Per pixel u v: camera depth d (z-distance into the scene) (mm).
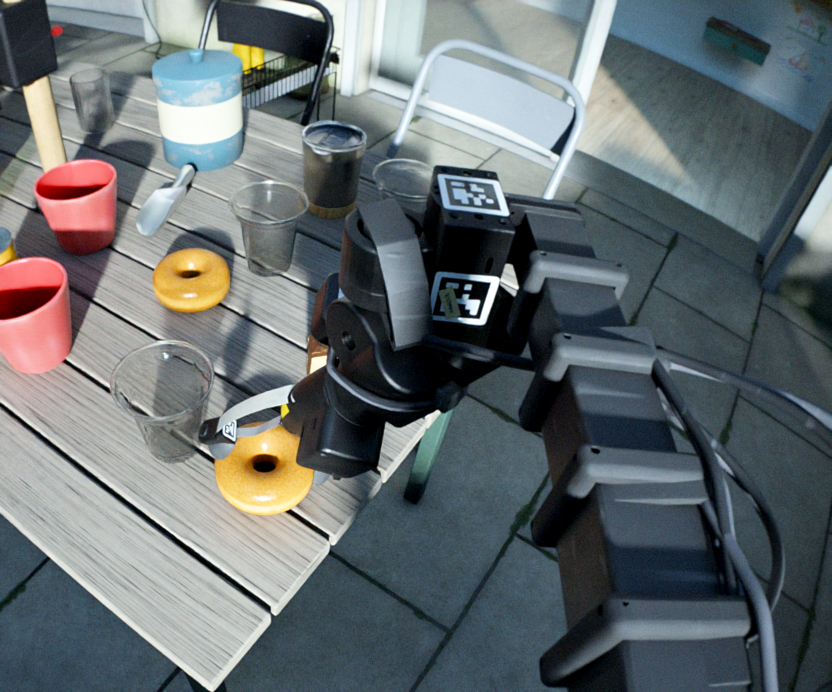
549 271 257
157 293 736
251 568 574
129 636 1300
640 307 1891
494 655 1290
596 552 195
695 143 2640
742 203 2352
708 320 1883
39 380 689
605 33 1975
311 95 1416
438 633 1316
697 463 196
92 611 1326
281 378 693
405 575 1385
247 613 552
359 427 388
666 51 3374
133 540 587
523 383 1689
